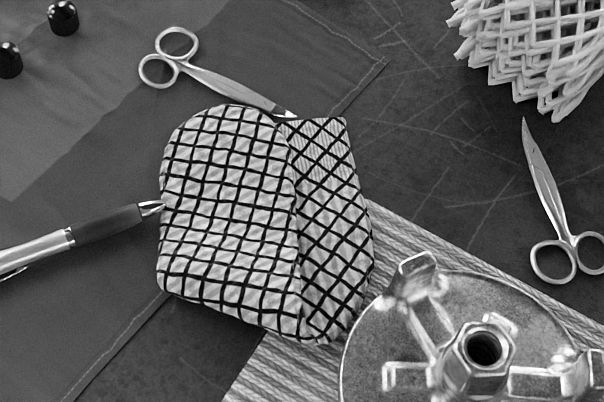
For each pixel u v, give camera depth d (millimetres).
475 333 472
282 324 511
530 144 592
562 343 522
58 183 571
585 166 590
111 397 509
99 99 602
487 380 463
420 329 518
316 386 512
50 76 609
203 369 519
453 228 566
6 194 566
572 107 592
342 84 614
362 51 627
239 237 545
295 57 623
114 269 545
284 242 543
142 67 611
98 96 603
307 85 612
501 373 460
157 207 554
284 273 525
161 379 515
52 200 565
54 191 568
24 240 552
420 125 601
